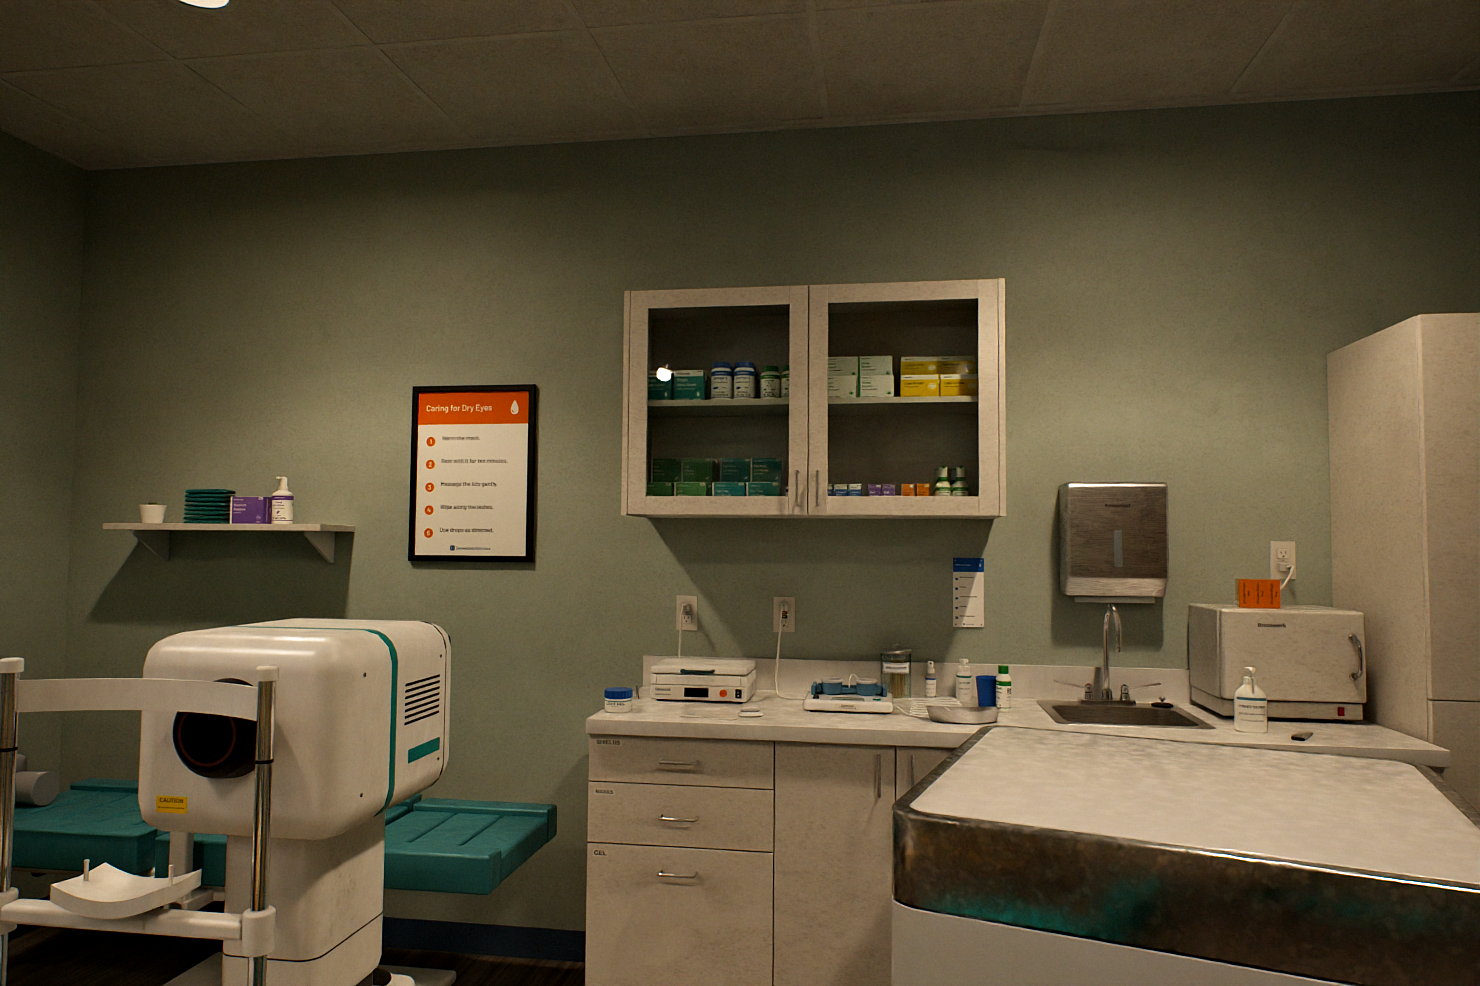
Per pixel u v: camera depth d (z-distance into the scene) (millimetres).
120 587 3382
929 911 1257
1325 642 2488
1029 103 2914
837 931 2382
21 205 3229
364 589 3242
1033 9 2404
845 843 2390
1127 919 1152
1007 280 2973
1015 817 1260
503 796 3130
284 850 989
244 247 3379
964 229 3001
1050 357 2941
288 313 3339
